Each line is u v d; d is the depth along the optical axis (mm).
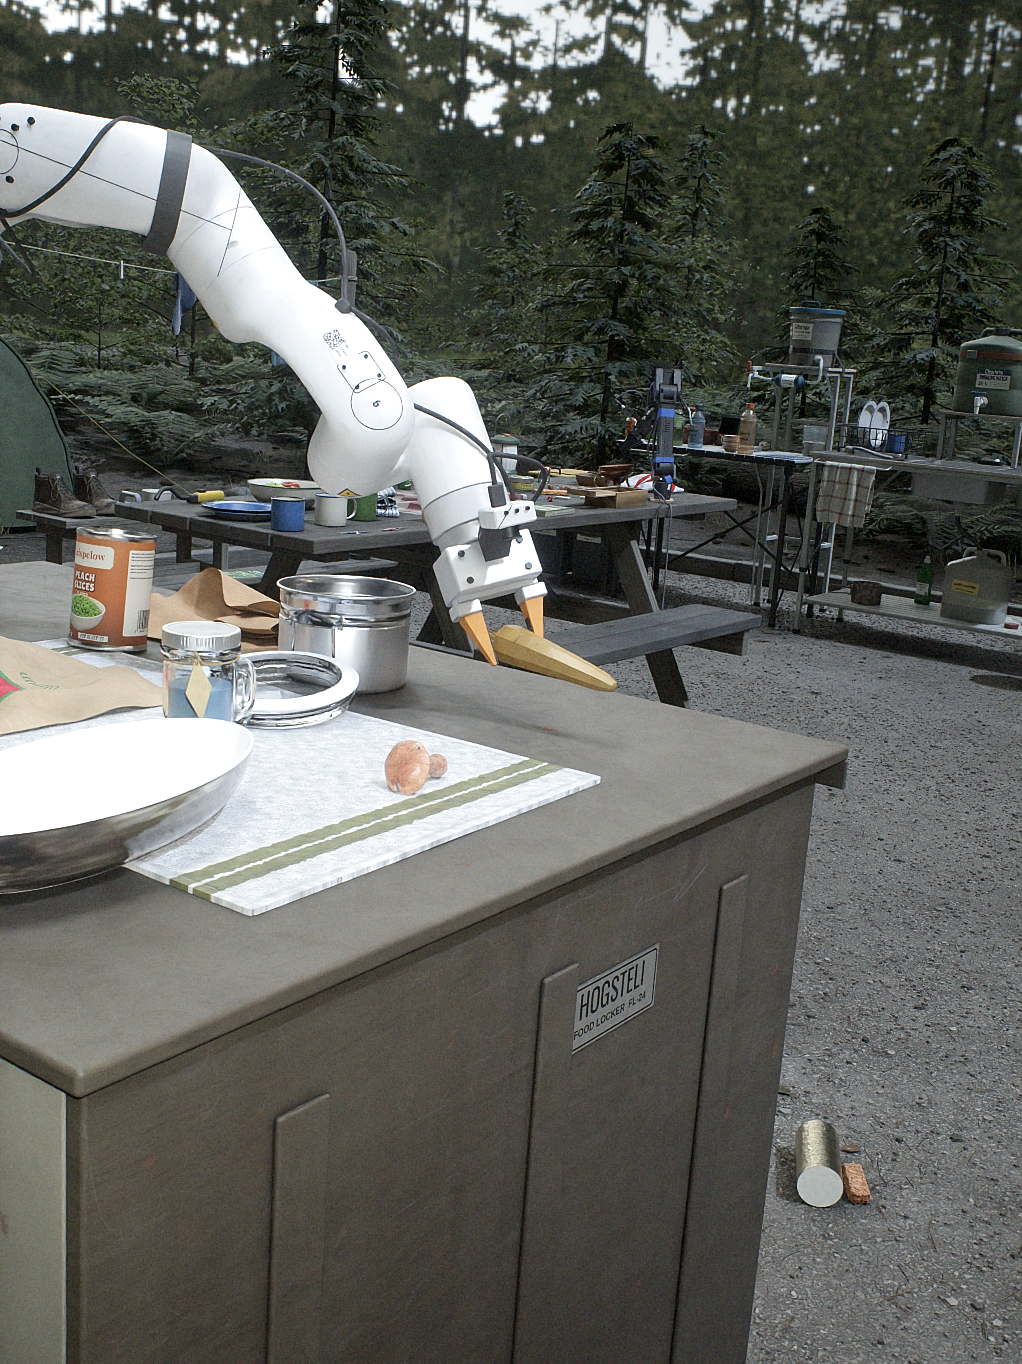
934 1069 2762
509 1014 941
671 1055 1141
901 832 4141
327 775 1076
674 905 1097
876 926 3440
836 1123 2542
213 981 742
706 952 1156
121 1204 697
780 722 5282
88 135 1181
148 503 4127
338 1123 819
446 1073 896
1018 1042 2897
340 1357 864
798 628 6966
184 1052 711
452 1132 914
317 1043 791
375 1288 879
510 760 1148
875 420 6934
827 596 7019
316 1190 807
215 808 926
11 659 1282
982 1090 2695
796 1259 2152
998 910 3596
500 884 900
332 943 797
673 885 1089
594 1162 1073
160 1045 681
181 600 1593
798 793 1241
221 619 1497
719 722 1328
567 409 10960
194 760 1021
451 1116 909
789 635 6930
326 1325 846
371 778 1076
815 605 7800
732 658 6322
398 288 11499
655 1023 1109
